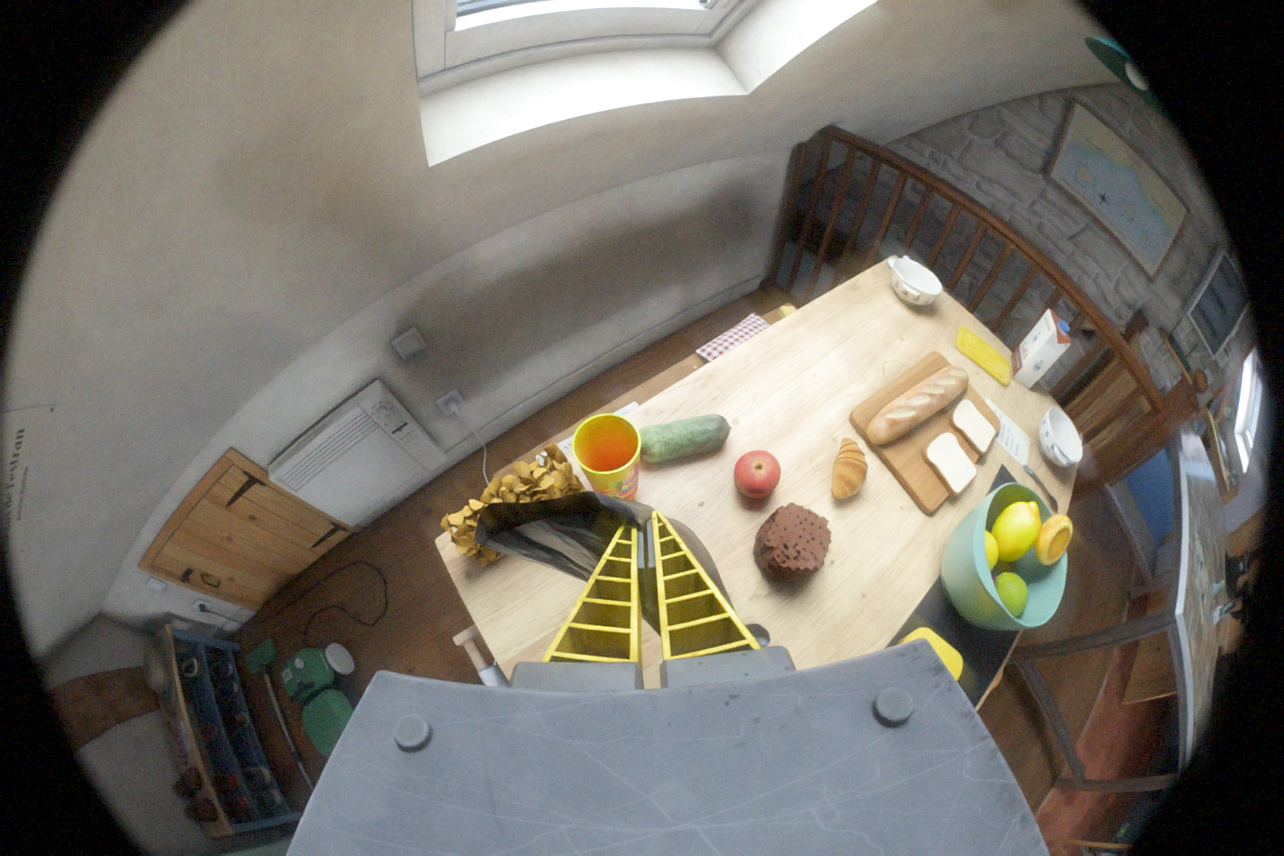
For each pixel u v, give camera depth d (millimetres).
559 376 1479
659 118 624
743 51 517
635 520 124
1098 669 687
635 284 1346
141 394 261
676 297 1544
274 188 244
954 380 538
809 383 620
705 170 1085
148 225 106
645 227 1159
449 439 1338
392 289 800
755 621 448
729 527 511
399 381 1017
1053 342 475
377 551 1275
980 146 970
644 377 1590
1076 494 780
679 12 406
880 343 663
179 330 273
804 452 558
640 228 1150
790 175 1310
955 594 377
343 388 893
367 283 675
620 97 517
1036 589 332
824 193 2059
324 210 358
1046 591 309
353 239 483
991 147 918
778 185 1326
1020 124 673
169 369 304
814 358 647
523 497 458
